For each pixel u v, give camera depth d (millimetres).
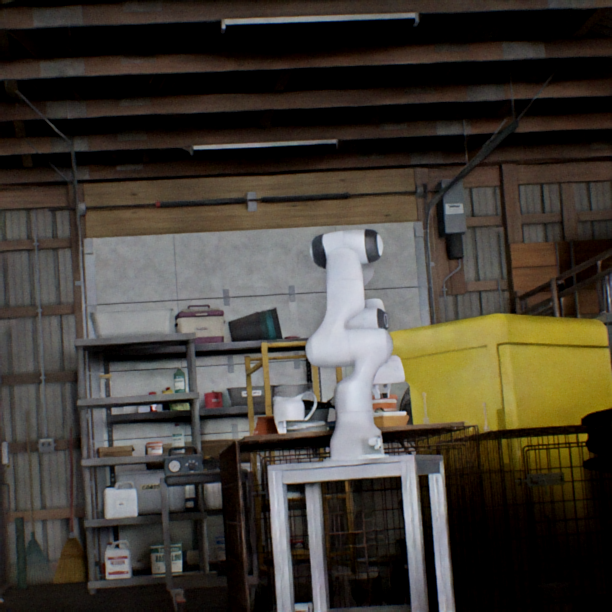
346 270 4985
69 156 15560
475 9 10712
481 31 15818
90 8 10417
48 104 12776
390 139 15813
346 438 4848
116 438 15052
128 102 12851
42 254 15416
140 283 15253
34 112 12758
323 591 5121
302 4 10581
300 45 11742
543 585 5336
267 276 15398
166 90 15394
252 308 15345
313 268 15458
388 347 4955
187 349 13186
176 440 12829
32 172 15151
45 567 14885
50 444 15108
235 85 15832
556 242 15782
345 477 4750
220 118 15770
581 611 5676
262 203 15537
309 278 15442
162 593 11785
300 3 10580
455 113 16050
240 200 15403
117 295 15214
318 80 15586
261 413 14977
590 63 14623
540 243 15763
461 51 11942
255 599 10249
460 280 15771
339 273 4984
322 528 5165
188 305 15279
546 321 7408
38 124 15525
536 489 7137
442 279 15752
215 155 15725
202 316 14581
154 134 14086
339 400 4943
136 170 15266
